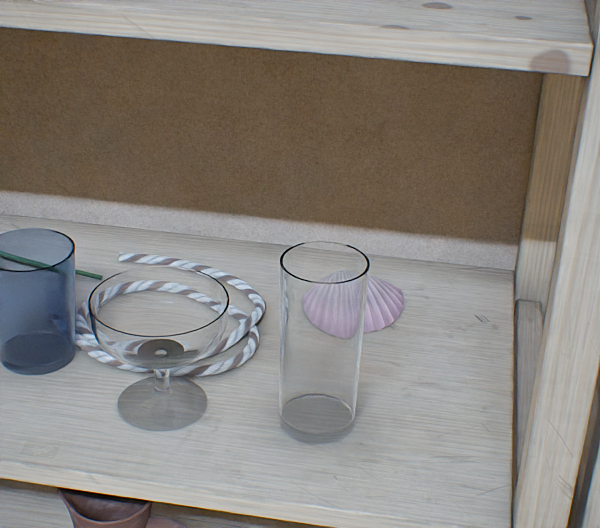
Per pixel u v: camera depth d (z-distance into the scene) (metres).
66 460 0.793
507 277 1.053
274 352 0.926
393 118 1.017
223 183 1.080
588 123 0.593
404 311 0.992
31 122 1.086
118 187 1.104
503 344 0.948
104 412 0.845
